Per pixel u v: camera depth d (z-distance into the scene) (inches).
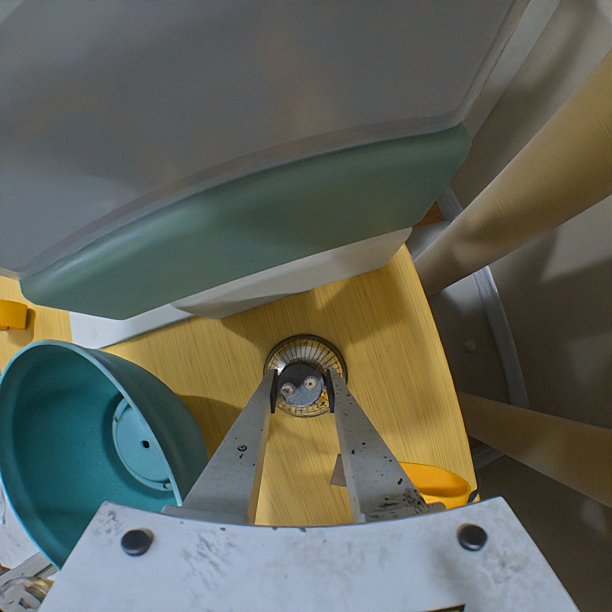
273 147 2.37
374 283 8.64
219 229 3.30
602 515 9.52
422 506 2.70
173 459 4.16
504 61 12.09
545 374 21.48
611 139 4.54
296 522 7.49
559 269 17.38
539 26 8.77
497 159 20.09
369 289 8.62
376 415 8.01
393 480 3.28
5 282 9.22
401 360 8.25
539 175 7.90
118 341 8.40
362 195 3.58
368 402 8.08
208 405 8.19
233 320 8.59
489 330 28.66
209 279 4.83
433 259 19.41
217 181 2.83
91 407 7.20
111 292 3.79
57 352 5.04
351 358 8.31
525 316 23.12
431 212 32.30
